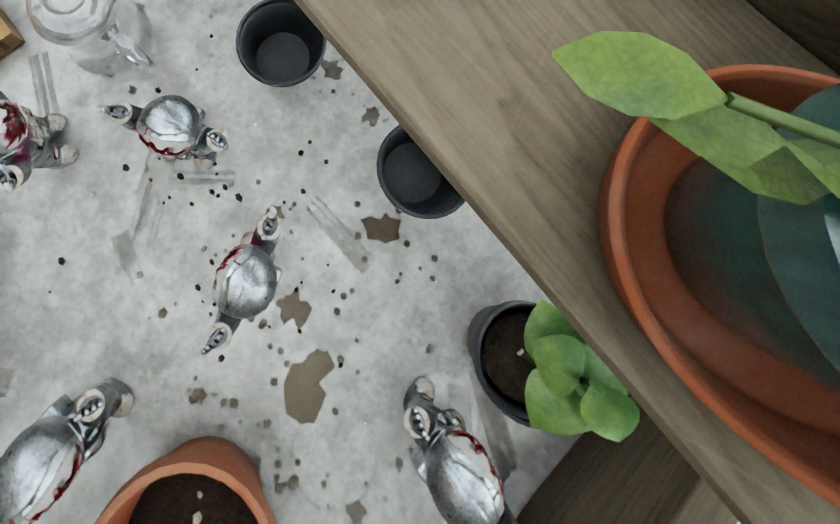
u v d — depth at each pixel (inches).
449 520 15.69
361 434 20.57
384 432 20.60
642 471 18.04
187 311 21.50
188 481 18.65
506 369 19.21
